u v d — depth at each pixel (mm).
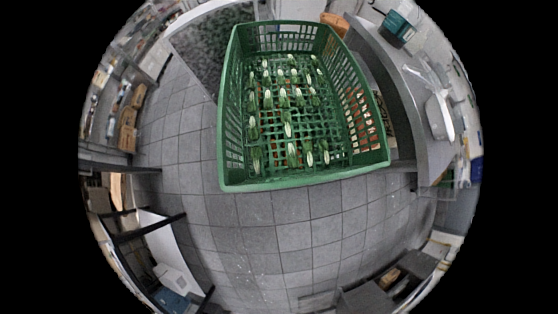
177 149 979
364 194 976
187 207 910
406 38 120
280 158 420
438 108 106
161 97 1056
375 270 831
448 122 111
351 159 410
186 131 1004
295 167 409
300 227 928
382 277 646
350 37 328
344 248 899
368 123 566
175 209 896
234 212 929
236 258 861
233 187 213
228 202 938
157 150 967
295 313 704
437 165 143
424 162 156
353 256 881
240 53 414
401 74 171
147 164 938
